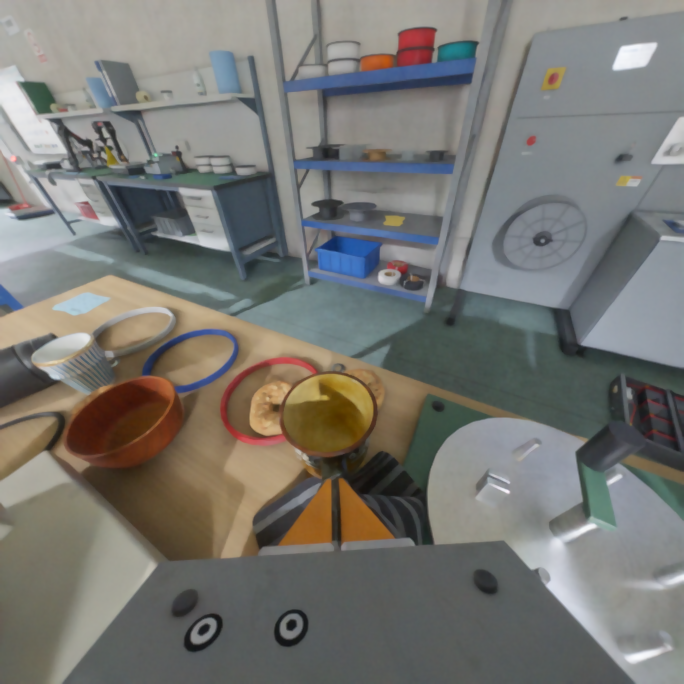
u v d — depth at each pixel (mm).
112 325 587
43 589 212
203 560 82
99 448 334
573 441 281
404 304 2158
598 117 1309
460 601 67
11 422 388
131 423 369
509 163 1566
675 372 1504
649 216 1349
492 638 58
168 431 328
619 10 1193
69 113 2955
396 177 2032
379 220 1995
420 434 344
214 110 2395
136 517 292
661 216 1343
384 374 446
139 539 242
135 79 2626
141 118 2830
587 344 1556
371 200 2227
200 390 432
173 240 3615
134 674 53
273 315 2095
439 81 1575
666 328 1334
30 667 181
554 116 1374
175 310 627
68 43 2754
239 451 348
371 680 51
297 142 2233
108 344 534
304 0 1679
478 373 1548
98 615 199
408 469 310
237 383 436
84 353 387
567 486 247
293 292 2374
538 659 54
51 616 200
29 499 265
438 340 1791
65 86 3148
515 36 1372
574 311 1789
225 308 2201
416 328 1903
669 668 164
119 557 226
